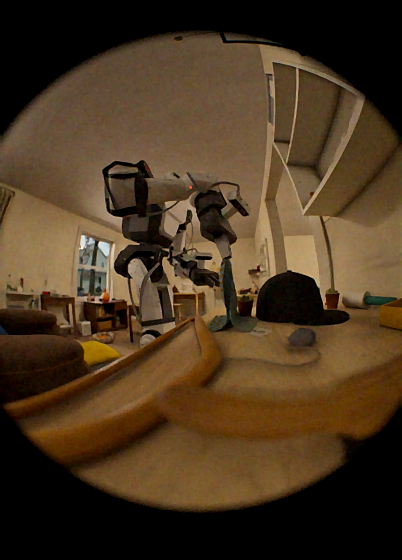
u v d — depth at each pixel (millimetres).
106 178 276
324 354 106
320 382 66
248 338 212
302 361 109
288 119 312
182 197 365
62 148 599
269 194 1531
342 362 76
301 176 429
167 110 630
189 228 3206
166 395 51
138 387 88
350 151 106
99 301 2221
